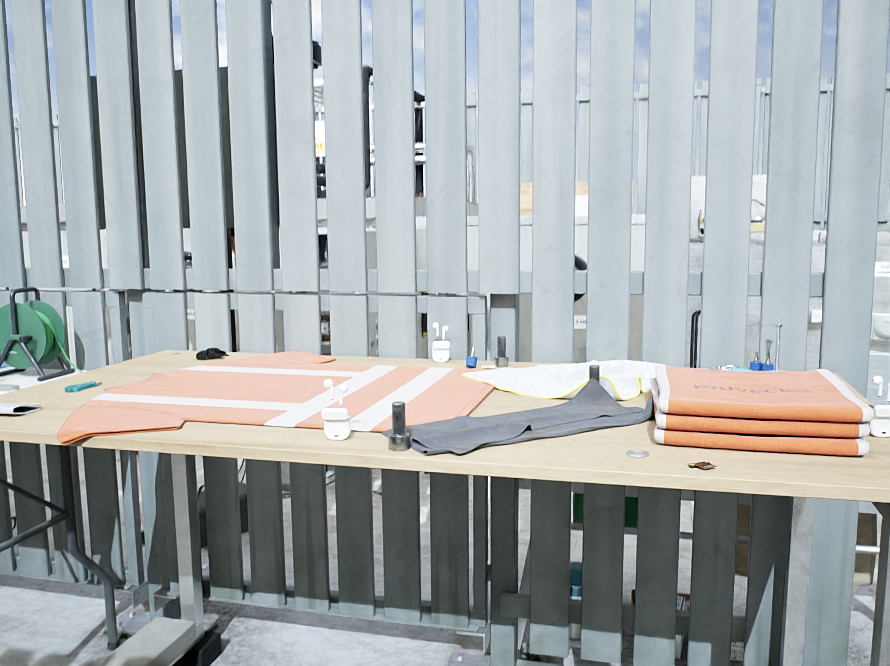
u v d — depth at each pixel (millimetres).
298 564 2021
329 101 1831
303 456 1107
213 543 2075
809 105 1588
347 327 1898
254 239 1926
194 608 2017
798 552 1632
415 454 1084
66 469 1951
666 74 1646
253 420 1259
